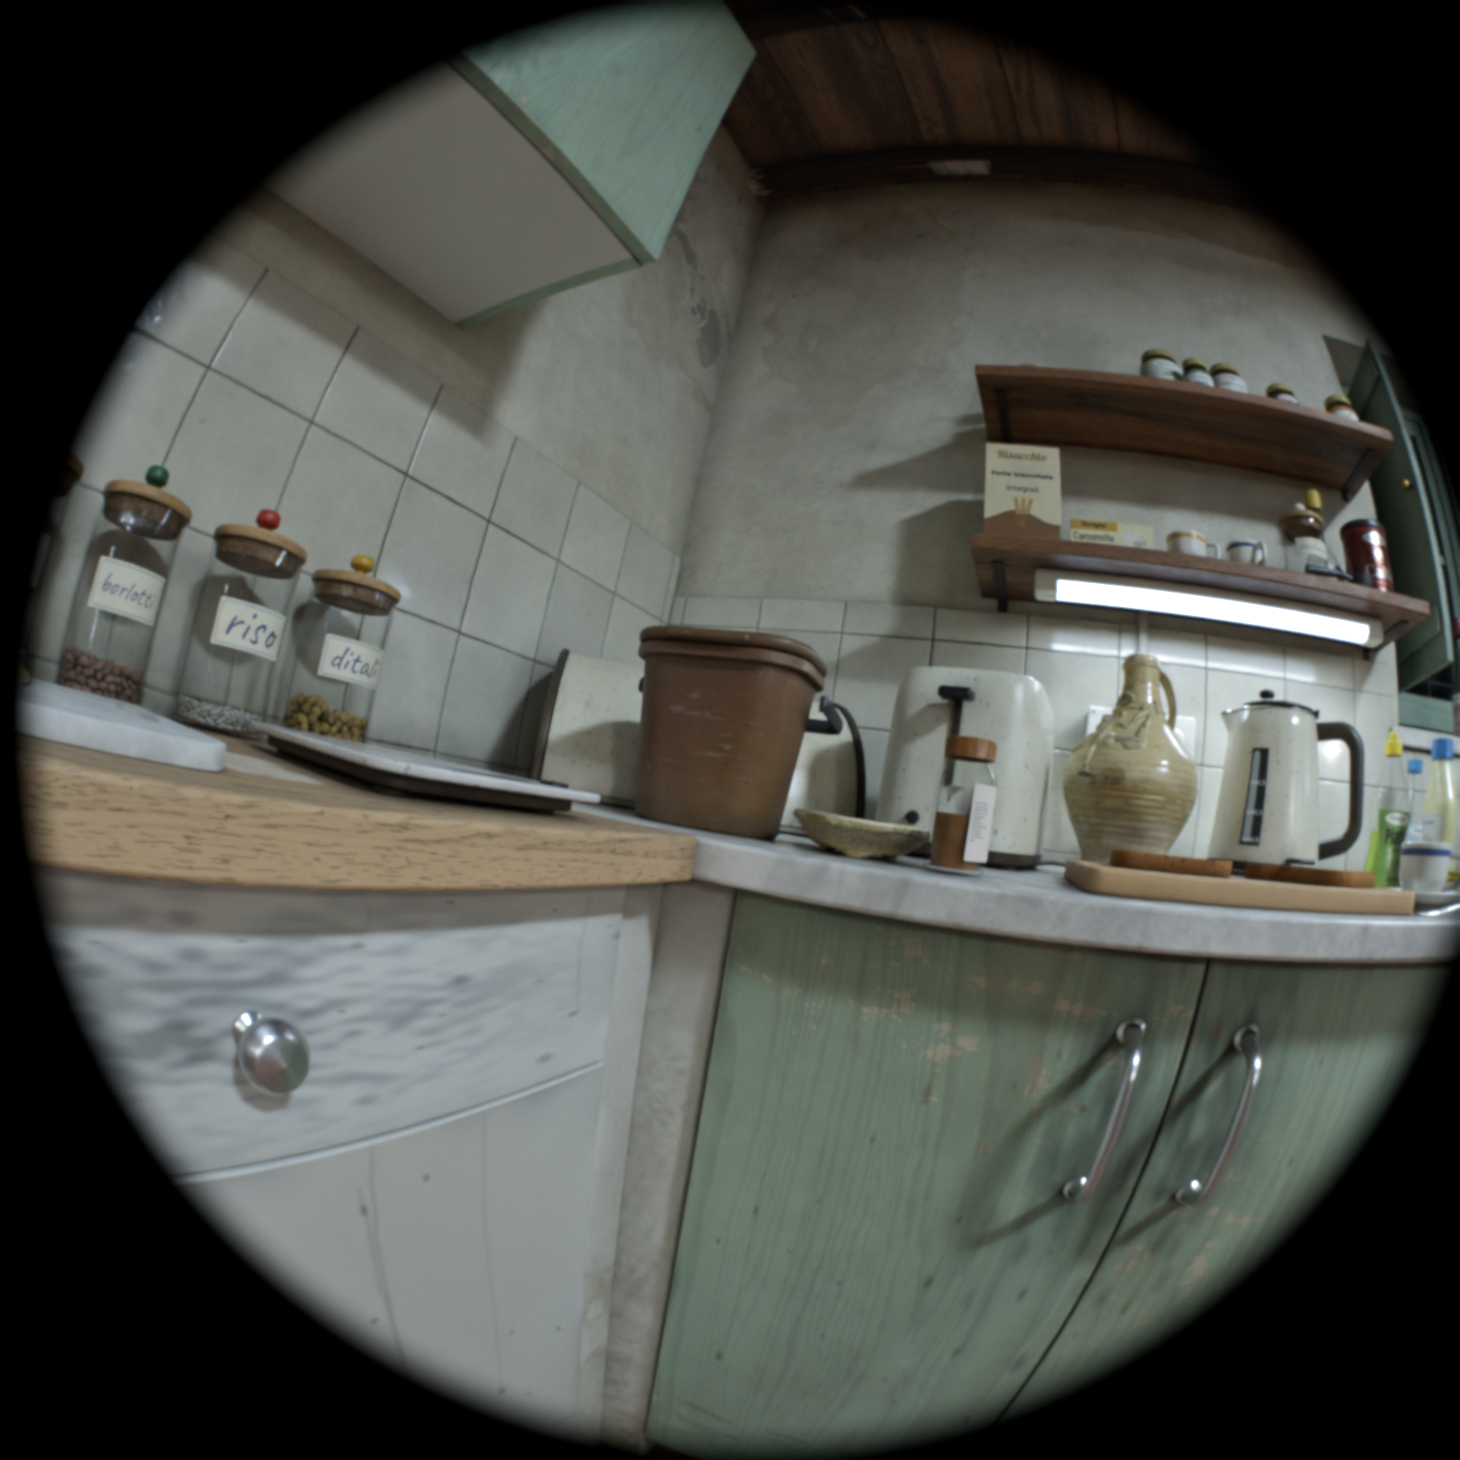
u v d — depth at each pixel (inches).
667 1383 16.25
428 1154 10.75
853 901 16.28
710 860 17.94
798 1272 15.86
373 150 13.53
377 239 18.97
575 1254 15.54
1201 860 15.72
